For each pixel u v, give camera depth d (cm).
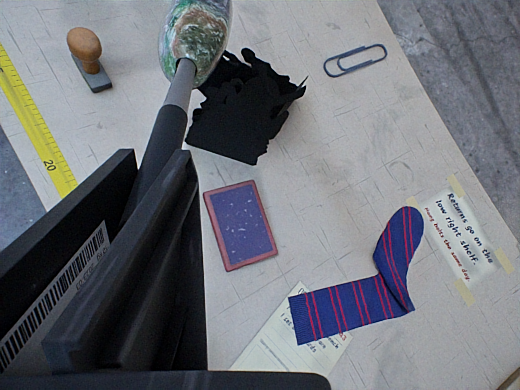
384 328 50.1
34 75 43.8
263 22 56.1
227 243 44.6
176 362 9.6
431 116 62.4
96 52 40.2
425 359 50.9
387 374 48.6
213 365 42.2
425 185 58.5
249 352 43.6
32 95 43.2
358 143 56.4
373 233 53.3
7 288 6.0
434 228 56.9
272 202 49.4
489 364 53.8
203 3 18.9
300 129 53.7
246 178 49.0
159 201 8.1
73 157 42.9
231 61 52.6
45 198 41.0
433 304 53.5
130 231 7.0
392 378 48.7
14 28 44.5
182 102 14.4
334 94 57.2
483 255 58.4
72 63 45.5
